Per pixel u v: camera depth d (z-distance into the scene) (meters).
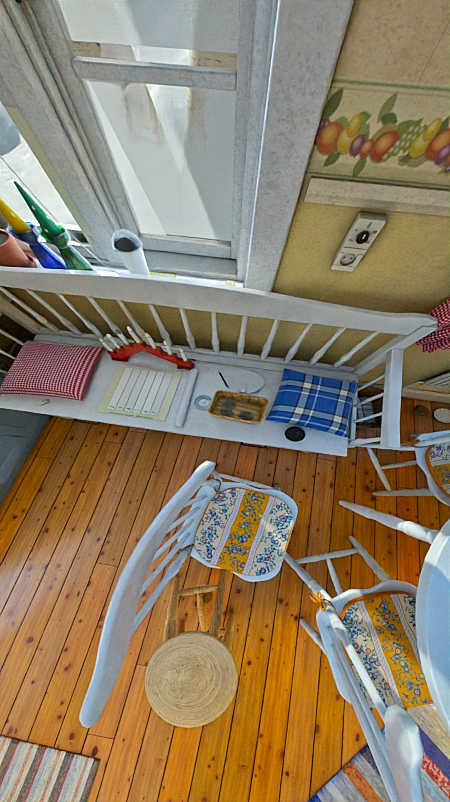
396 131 0.390
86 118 0.512
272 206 0.517
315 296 0.784
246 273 0.714
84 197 0.605
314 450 0.949
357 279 0.693
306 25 0.301
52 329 1.079
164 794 0.913
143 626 1.097
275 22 0.310
